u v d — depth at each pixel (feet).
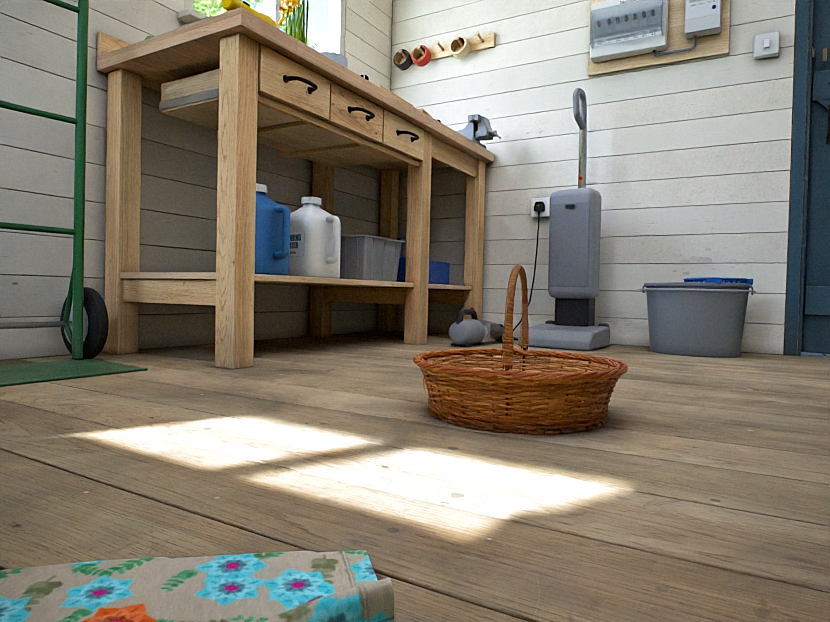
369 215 9.659
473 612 1.188
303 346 6.867
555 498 1.876
